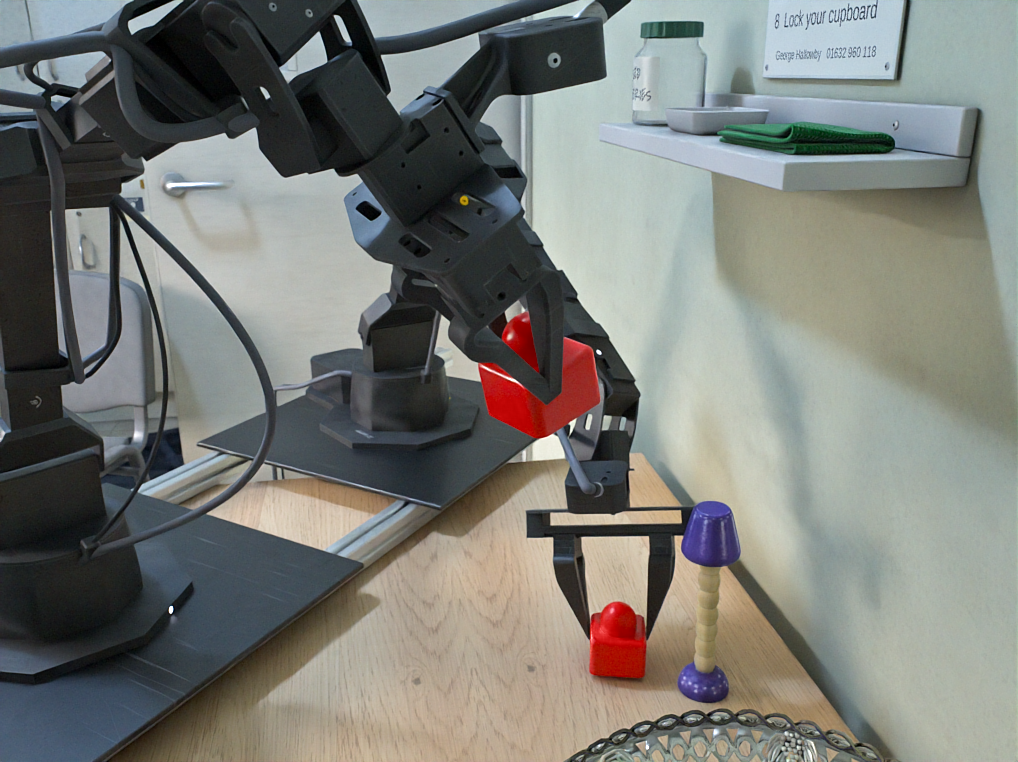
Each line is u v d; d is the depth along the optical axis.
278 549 0.893
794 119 0.753
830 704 0.725
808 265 0.770
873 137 0.580
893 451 0.660
